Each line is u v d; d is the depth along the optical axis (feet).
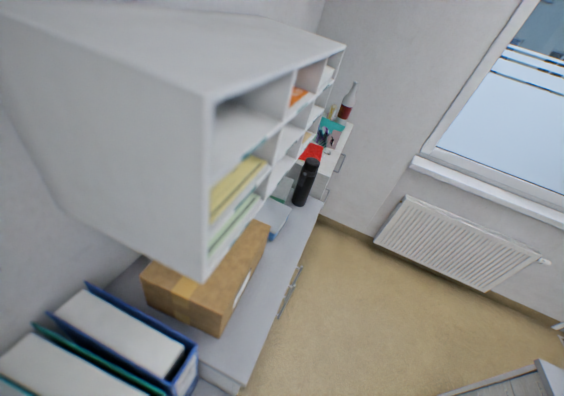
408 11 4.287
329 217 7.516
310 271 6.258
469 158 5.625
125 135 0.893
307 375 4.516
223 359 1.977
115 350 1.481
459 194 5.728
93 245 1.875
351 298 5.961
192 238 1.124
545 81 4.479
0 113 1.082
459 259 6.328
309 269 6.297
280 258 2.857
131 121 0.841
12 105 1.045
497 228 5.854
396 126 5.395
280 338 4.880
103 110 0.861
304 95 1.993
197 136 0.773
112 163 1.020
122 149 0.944
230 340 2.092
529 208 5.290
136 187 1.055
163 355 1.521
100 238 1.911
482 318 6.480
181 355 1.622
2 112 1.087
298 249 3.025
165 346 1.558
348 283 6.268
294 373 4.489
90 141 0.989
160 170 0.933
